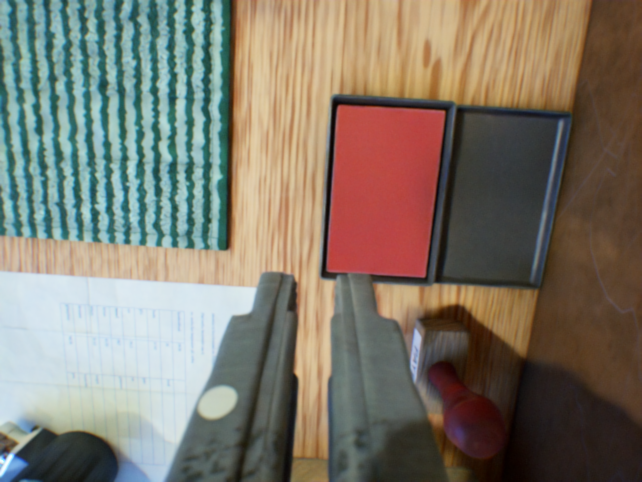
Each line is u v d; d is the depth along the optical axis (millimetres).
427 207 193
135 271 219
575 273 188
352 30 189
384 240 198
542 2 185
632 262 154
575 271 189
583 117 189
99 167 202
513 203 203
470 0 185
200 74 191
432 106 188
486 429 149
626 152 161
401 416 56
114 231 210
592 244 178
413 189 192
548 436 201
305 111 198
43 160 202
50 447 226
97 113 197
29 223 210
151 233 209
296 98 197
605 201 171
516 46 189
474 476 234
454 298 218
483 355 225
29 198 207
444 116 184
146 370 232
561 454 190
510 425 235
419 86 194
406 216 195
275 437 54
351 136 187
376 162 189
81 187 205
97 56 191
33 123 198
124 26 187
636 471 146
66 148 201
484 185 201
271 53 193
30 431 234
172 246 211
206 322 224
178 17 186
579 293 185
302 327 224
